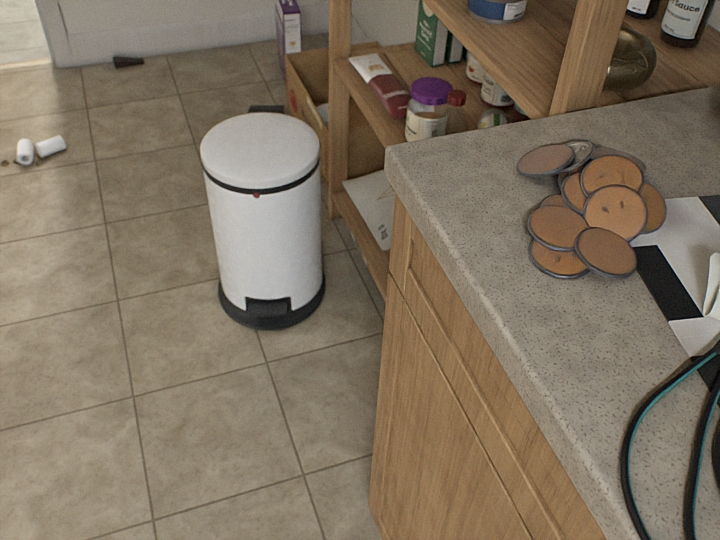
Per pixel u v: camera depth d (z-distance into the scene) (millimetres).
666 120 800
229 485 1455
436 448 878
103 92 2469
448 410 788
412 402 932
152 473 1468
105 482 1450
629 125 790
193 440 1525
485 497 755
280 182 1486
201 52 2685
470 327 678
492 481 710
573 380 542
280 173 1484
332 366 1675
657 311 595
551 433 533
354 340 1733
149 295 1813
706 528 462
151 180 2139
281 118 1624
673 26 1004
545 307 594
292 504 1430
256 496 1440
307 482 1465
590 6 750
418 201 692
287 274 1677
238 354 1691
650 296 607
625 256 628
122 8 2514
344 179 1951
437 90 1365
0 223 1983
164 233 1977
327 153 2057
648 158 748
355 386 1637
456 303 698
